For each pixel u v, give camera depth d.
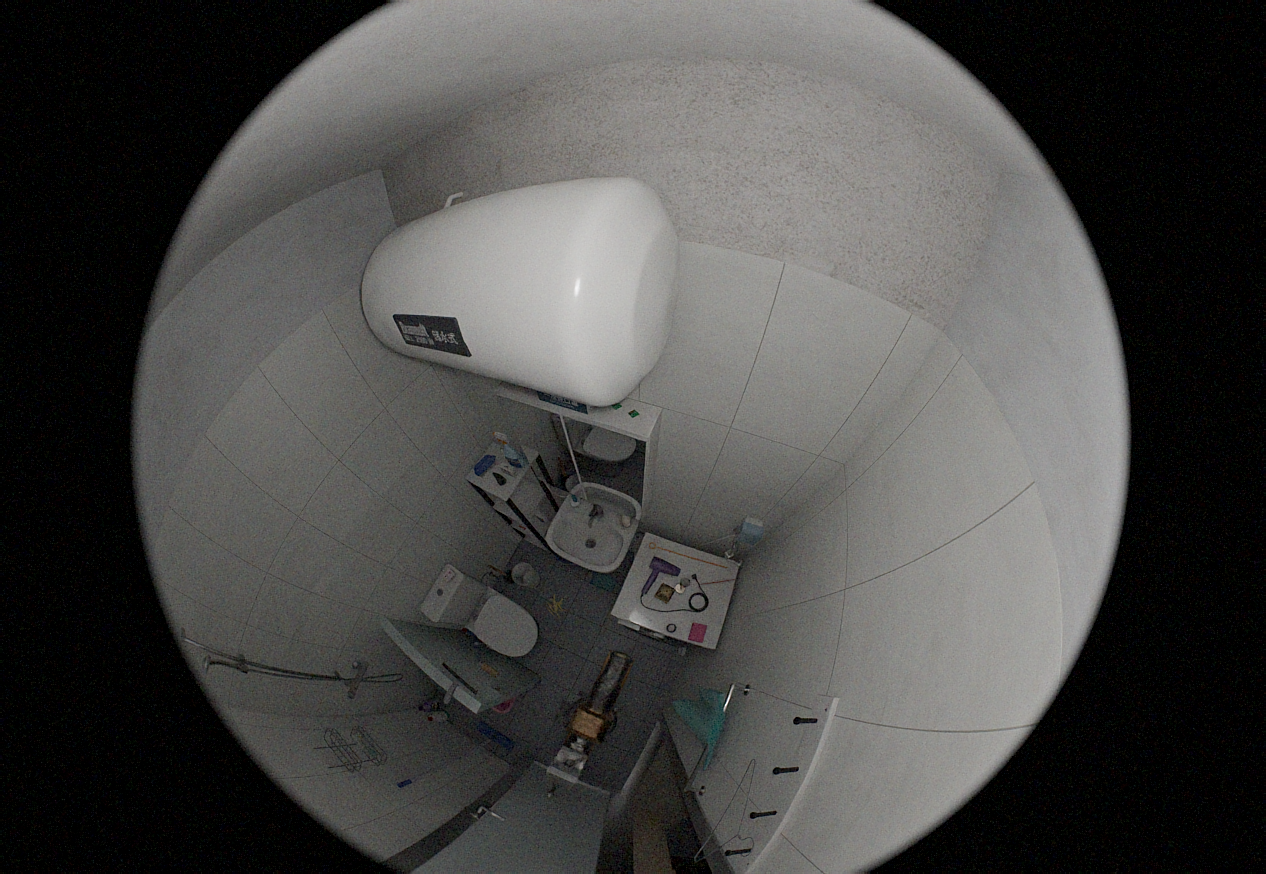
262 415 0.393
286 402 0.479
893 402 0.509
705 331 0.622
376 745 0.492
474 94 0.235
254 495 0.372
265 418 0.406
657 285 0.346
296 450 0.543
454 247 0.287
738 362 0.646
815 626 0.531
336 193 0.354
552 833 0.394
